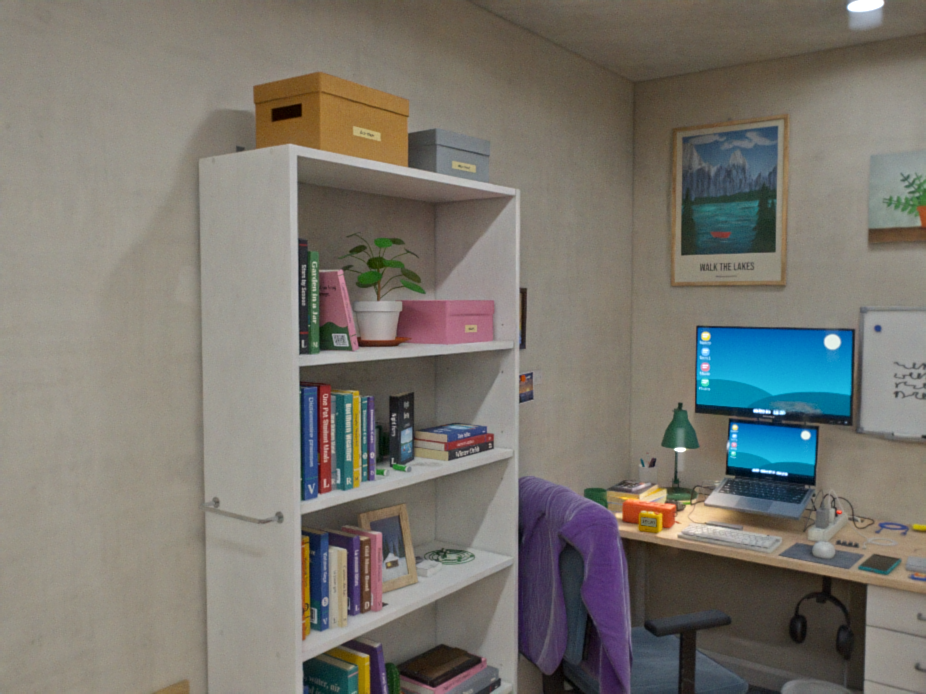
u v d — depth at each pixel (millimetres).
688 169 3263
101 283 1579
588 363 3164
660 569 3426
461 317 2089
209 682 1786
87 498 1572
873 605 2333
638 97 3386
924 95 2776
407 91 2267
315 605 1742
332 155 1648
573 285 3048
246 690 1711
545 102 2845
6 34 1424
